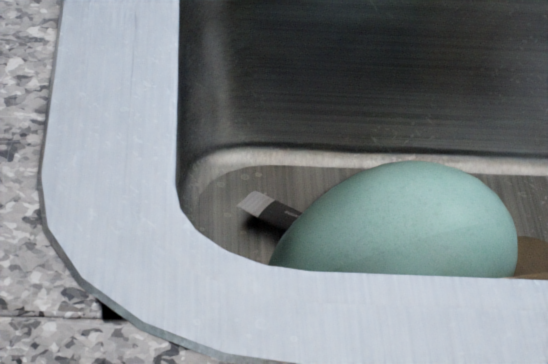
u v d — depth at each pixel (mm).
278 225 546
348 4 551
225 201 561
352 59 563
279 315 318
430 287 329
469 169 586
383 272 466
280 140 582
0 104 372
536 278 466
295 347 311
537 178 586
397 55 563
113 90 377
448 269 468
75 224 336
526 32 560
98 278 323
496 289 330
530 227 562
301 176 576
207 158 574
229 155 579
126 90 378
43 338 311
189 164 568
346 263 469
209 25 545
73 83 378
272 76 566
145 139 363
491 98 575
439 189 476
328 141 583
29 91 377
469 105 576
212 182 569
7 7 406
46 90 378
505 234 481
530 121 581
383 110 576
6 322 313
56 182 347
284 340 313
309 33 557
